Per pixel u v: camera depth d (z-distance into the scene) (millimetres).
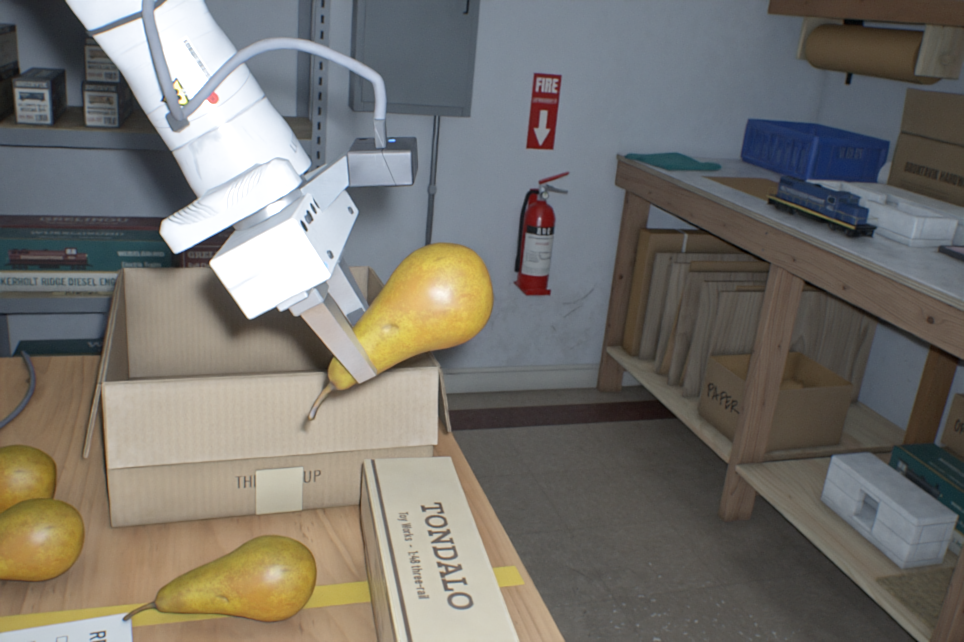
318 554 860
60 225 2339
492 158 2897
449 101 2667
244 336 1221
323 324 571
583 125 2949
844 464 2190
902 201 2216
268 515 915
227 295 1192
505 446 2807
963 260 1907
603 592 2134
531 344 3192
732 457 2443
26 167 2497
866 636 2059
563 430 2954
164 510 877
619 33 2871
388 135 2770
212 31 518
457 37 2605
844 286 1931
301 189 563
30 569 747
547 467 2702
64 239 2220
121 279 1094
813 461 2486
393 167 547
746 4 2964
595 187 3043
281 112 2651
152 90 515
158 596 735
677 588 2175
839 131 3013
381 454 936
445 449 1088
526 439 2866
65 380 1170
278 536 757
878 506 2209
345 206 623
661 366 2987
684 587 2182
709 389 2656
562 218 3049
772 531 2467
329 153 2736
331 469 922
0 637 707
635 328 3104
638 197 3036
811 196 2144
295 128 2421
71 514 774
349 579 827
